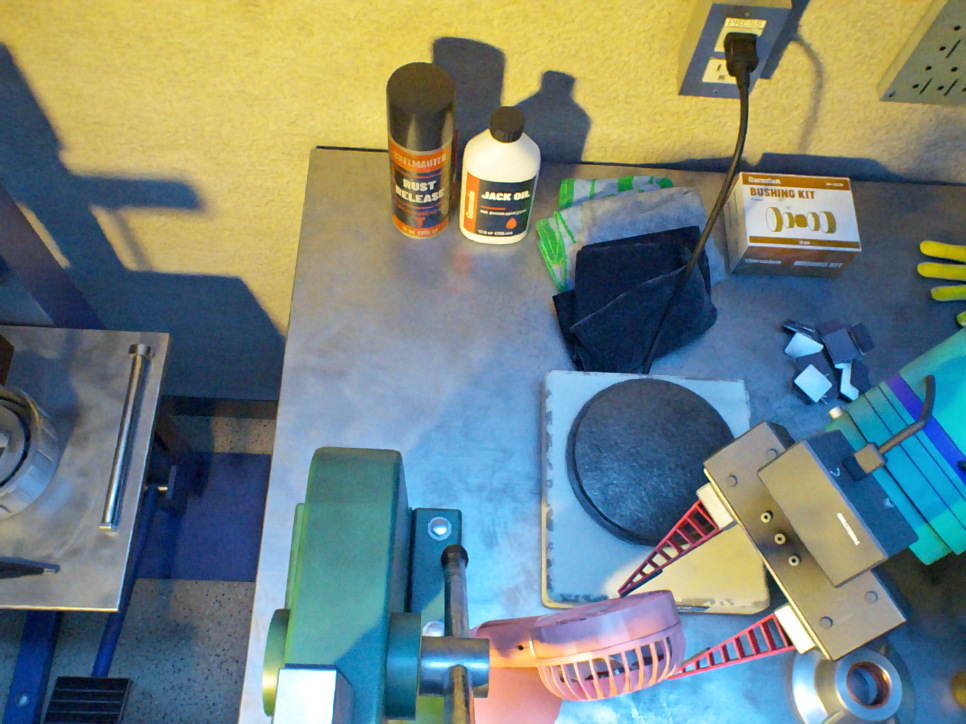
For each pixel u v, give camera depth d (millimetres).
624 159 1032
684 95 863
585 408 842
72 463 1008
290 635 490
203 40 877
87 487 998
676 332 902
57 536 974
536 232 983
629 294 881
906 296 979
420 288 945
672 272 872
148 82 933
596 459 814
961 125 965
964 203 1036
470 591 820
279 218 1159
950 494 459
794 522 435
